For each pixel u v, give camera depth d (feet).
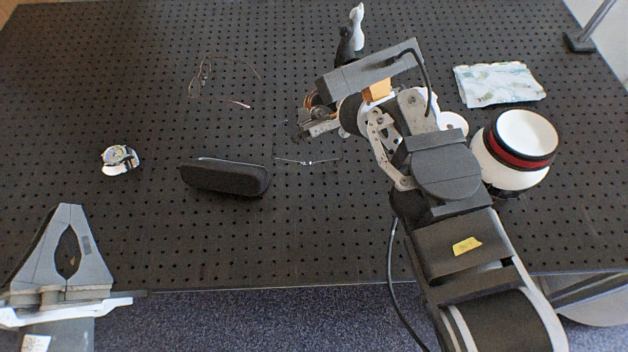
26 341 0.936
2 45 3.100
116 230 2.177
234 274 2.029
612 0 2.664
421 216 1.142
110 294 1.165
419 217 1.152
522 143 2.026
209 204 2.264
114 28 3.203
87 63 2.964
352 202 2.262
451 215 1.010
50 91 2.799
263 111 2.667
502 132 2.053
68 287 1.052
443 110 2.656
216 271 2.039
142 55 3.008
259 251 2.099
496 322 0.878
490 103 2.638
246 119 2.628
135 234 2.162
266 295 4.387
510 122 2.103
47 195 2.316
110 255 2.094
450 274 0.966
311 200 2.273
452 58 2.952
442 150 1.056
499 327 0.870
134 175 2.383
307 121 1.531
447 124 2.297
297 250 2.100
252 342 4.111
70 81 2.855
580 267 2.029
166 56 2.998
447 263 0.943
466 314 0.917
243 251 2.100
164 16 3.286
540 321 0.854
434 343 4.086
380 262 2.058
